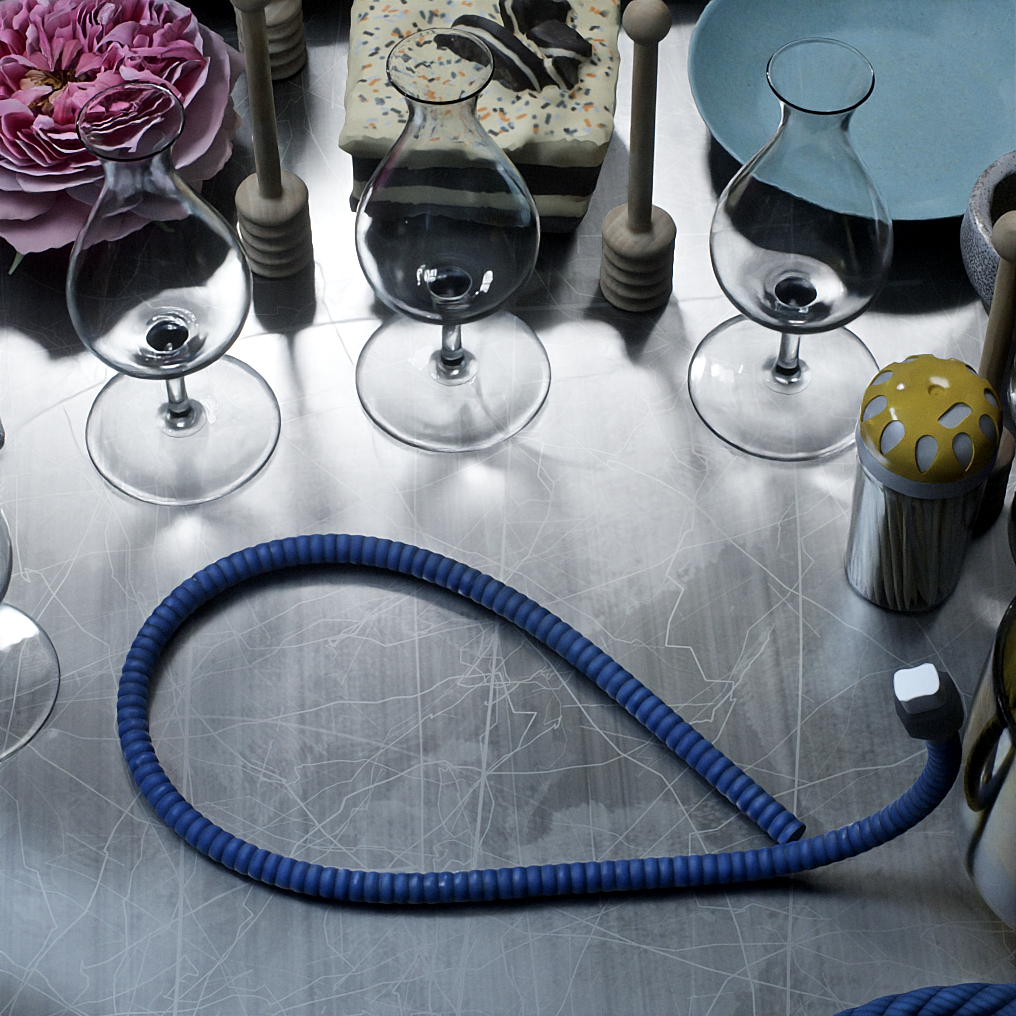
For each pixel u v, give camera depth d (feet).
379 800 2.078
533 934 2.004
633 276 2.339
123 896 2.030
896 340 2.350
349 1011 1.968
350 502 2.255
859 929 1.999
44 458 2.291
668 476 2.264
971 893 2.014
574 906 2.018
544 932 2.005
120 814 2.075
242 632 2.177
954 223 2.434
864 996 1.964
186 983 1.984
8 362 2.357
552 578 2.203
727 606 2.182
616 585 2.197
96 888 2.035
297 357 2.352
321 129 2.523
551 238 2.431
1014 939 1.988
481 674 2.147
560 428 2.298
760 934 1.999
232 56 2.487
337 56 2.583
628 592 2.193
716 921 2.007
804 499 2.246
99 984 1.984
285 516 2.247
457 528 2.236
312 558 2.201
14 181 2.357
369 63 2.391
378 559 2.195
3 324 2.384
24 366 2.354
